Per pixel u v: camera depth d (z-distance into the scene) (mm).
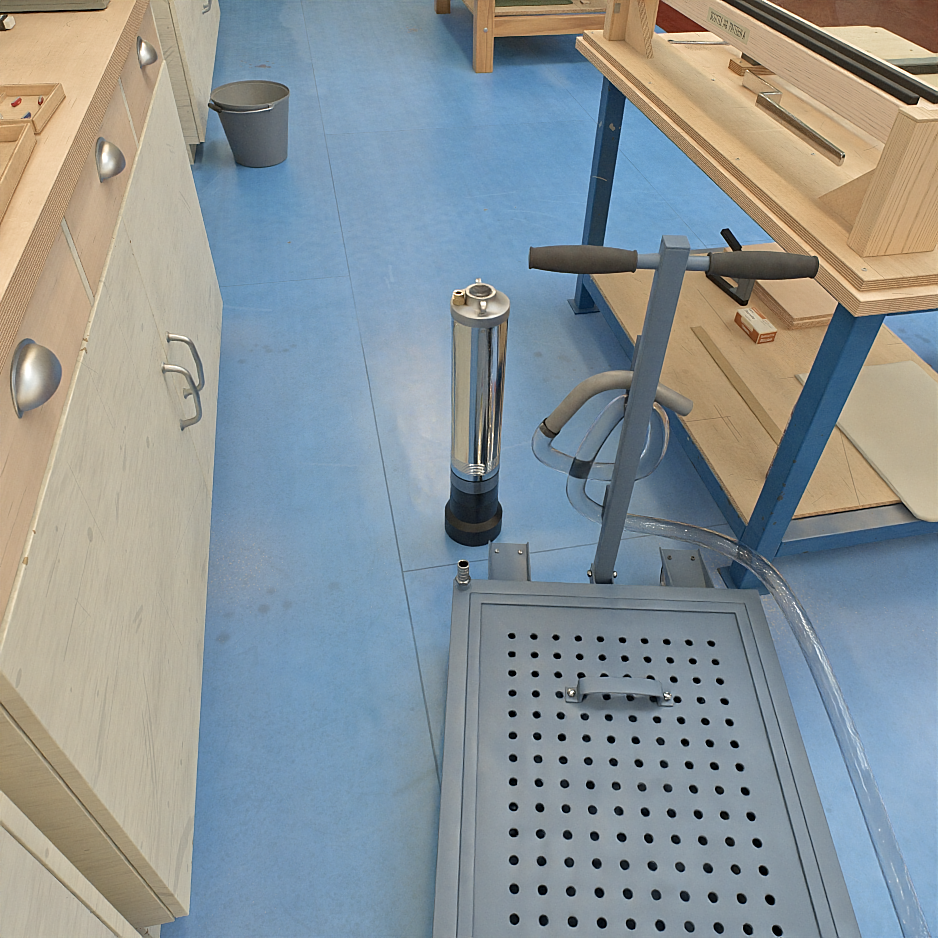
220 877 1136
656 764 1090
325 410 1931
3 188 733
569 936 931
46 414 757
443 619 1477
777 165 1256
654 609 1282
